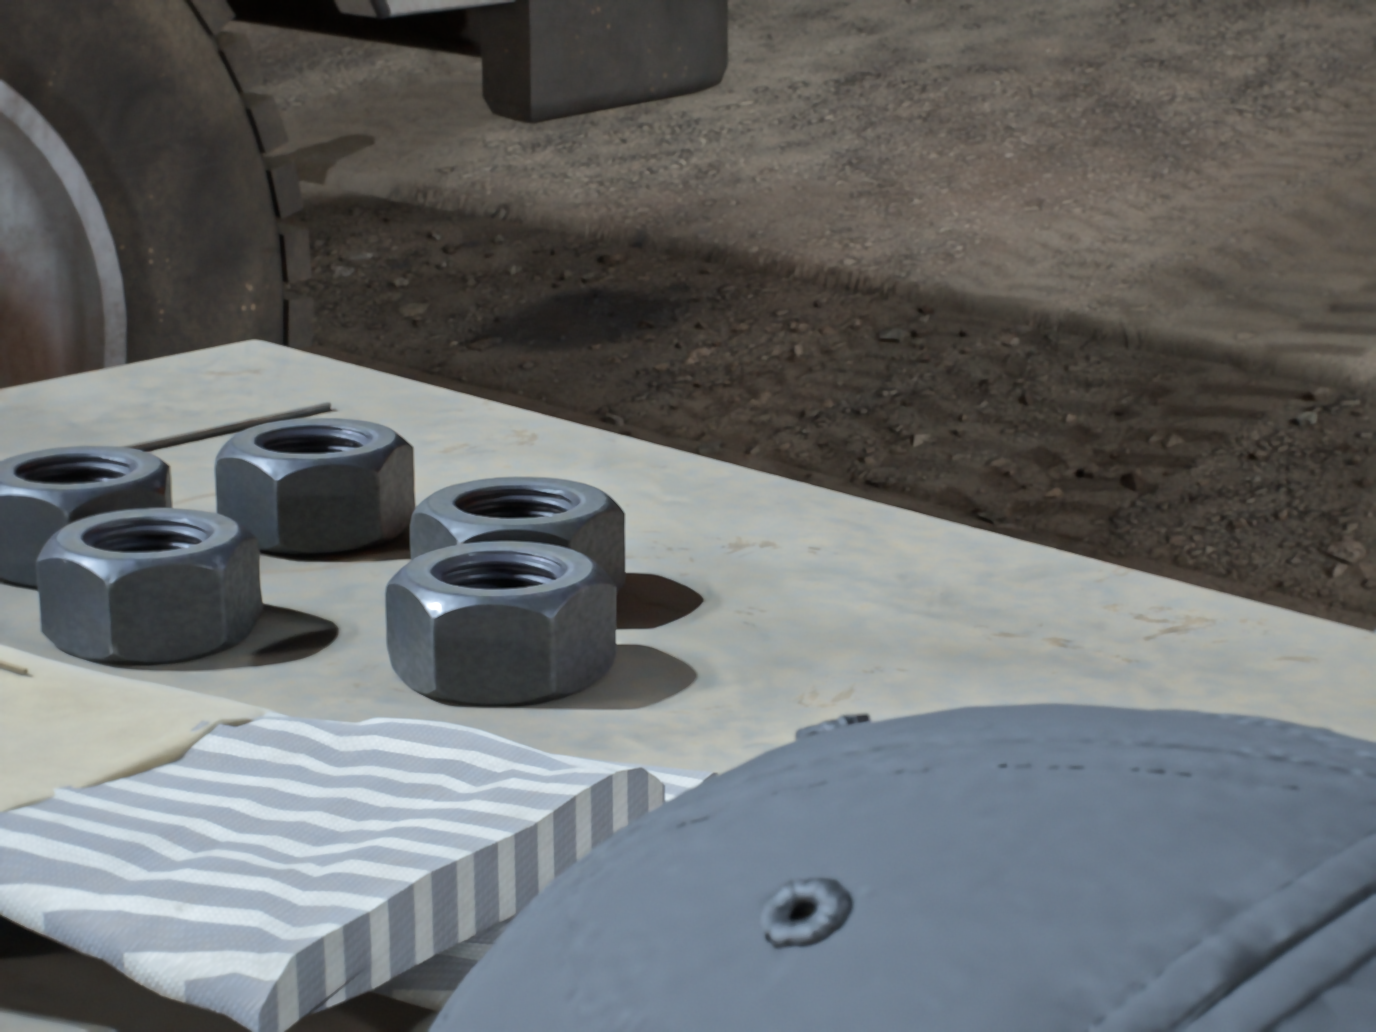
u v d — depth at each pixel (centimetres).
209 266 234.8
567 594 70.1
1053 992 28.3
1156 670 72.4
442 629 69.6
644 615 76.5
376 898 51.6
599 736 68.3
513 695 70.0
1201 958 28.5
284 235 240.3
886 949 29.1
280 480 80.3
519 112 254.0
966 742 31.9
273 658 73.5
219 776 57.8
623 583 77.5
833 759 32.1
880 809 30.9
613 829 57.5
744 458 348.3
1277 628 75.3
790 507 85.5
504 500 78.3
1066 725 32.1
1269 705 70.1
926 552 81.4
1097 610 76.7
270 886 52.0
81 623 73.1
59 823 54.5
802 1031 28.7
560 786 56.6
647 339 384.4
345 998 50.9
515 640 69.7
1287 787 30.7
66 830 54.3
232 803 56.3
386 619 71.9
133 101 227.5
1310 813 30.4
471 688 70.0
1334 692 70.9
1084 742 31.7
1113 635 74.9
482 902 54.0
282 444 83.7
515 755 58.7
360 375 100.3
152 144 229.4
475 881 53.7
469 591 69.9
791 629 75.4
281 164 239.2
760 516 84.7
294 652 73.9
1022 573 79.6
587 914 31.7
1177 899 29.2
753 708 70.0
